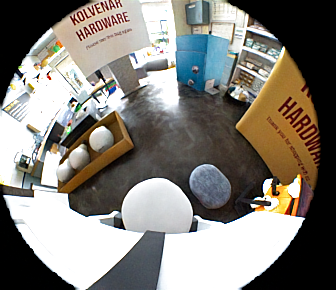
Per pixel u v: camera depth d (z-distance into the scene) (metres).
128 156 0.176
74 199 0.155
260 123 0.088
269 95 0.050
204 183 0.108
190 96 0.223
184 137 0.169
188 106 0.205
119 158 0.179
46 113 1.022
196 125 0.175
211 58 0.131
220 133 0.155
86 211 0.136
